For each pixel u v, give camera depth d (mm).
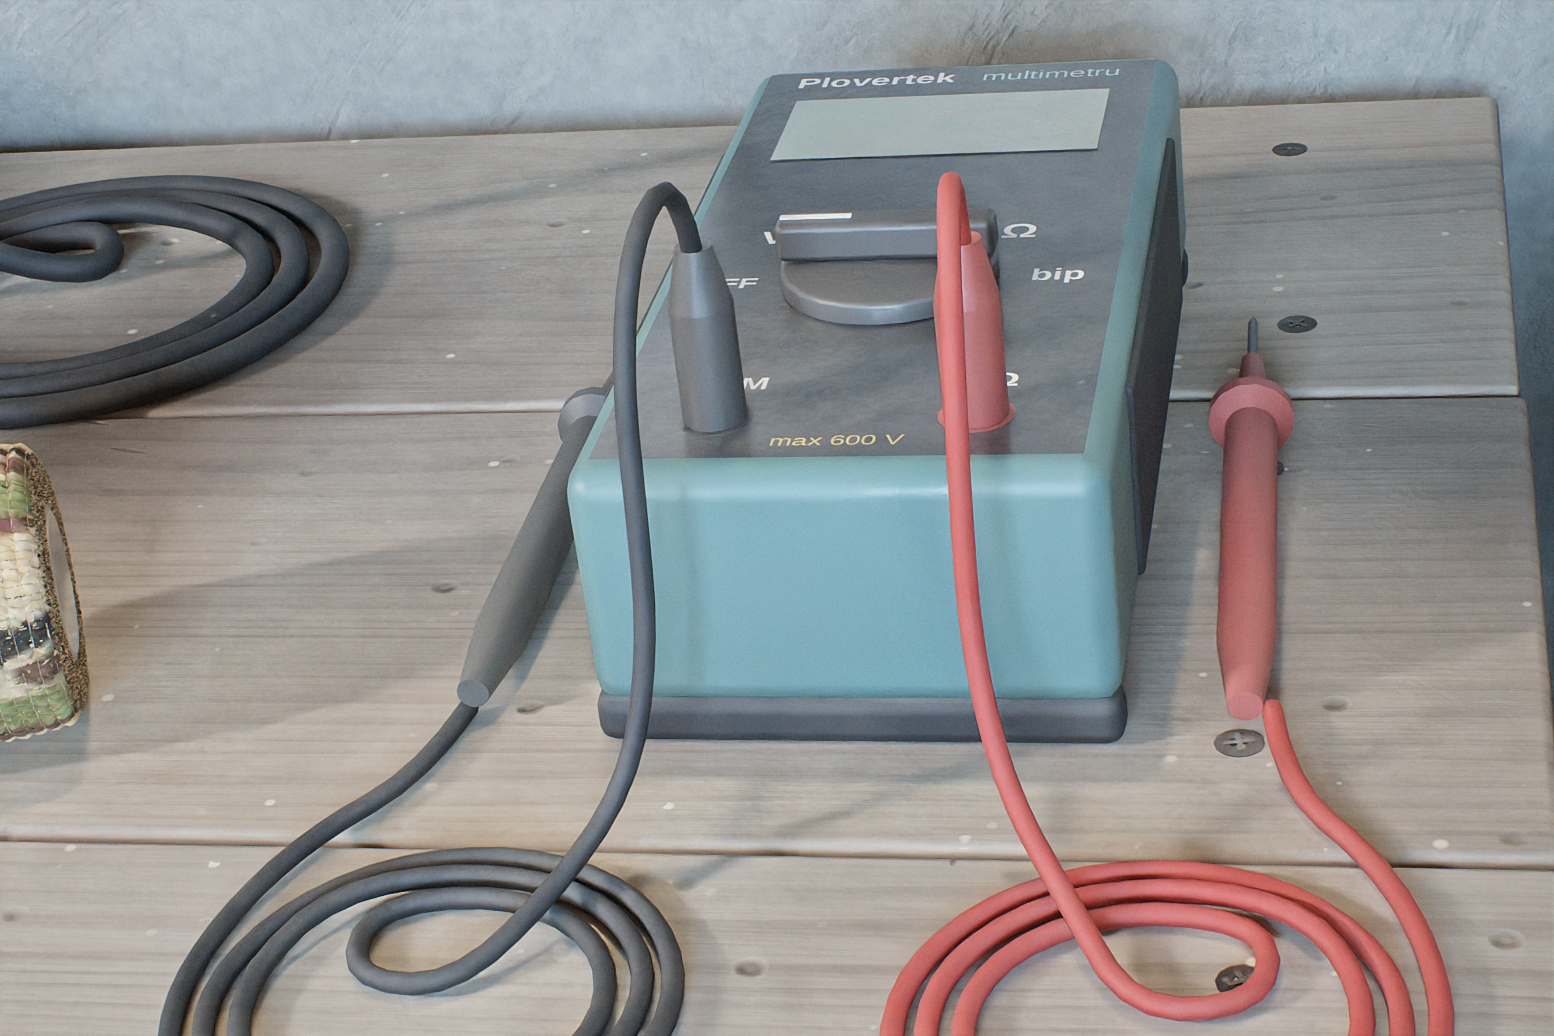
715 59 761
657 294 539
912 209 552
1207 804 464
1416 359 586
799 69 758
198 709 525
